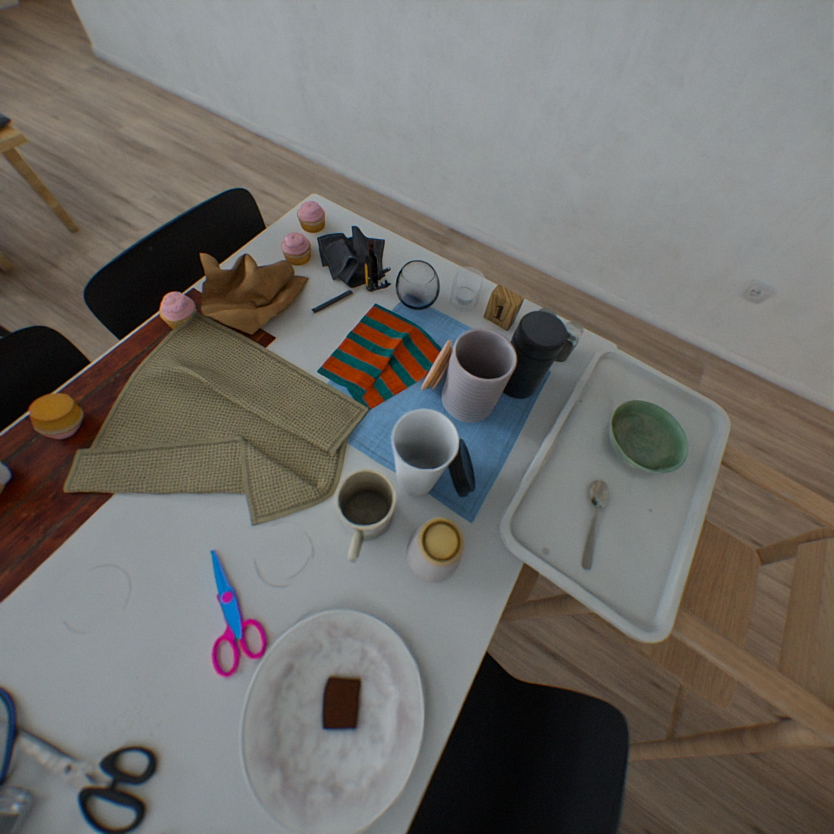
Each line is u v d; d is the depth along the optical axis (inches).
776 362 69.75
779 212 55.28
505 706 29.06
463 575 24.55
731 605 32.14
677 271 67.80
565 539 24.63
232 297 33.04
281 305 31.47
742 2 44.29
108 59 104.85
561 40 54.67
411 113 72.86
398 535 25.37
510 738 26.95
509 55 58.95
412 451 26.87
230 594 22.67
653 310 74.95
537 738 24.72
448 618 23.35
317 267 36.05
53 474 25.34
